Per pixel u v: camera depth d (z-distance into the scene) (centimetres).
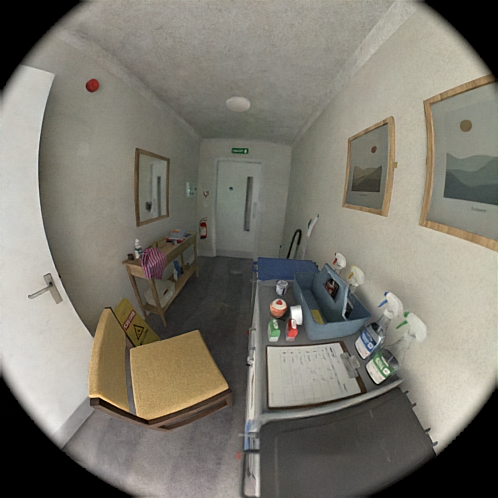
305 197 171.8
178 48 46.1
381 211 52.8
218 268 266.8
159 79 72.9
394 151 42.1
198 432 40.3
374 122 50.7
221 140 245.5
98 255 76.4
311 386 27.8
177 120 151.8
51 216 38.1
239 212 293.8
